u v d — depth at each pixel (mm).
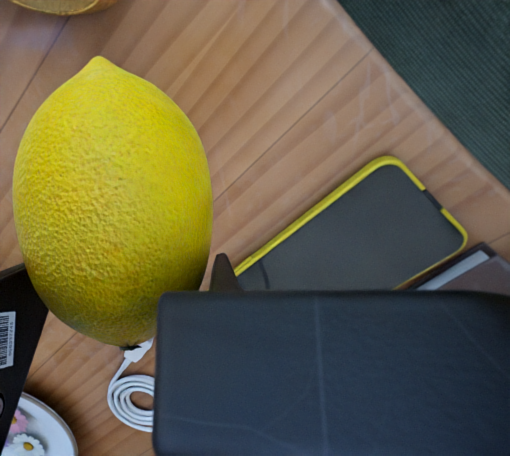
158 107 115
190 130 120
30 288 139
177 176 111
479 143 482
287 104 253
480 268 262
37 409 411
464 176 255
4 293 126
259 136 264
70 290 113
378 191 257
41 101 279
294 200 280
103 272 109
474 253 274
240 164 275
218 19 239
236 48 244
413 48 451
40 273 117
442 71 456
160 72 257
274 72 246
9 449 465
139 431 420
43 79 272
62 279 113
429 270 286
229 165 276
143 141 108
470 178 255
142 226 107
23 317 136
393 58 457
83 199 107
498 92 460
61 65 266
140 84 118
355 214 266
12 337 130
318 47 237
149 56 254
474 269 263
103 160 106
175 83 259
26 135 119
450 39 445
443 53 450
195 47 248
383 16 442
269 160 270
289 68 244
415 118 245
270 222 290
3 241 339
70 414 427
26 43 264
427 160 254
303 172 270
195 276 121
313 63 241
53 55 264
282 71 245
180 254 113
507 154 485
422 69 458
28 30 260
